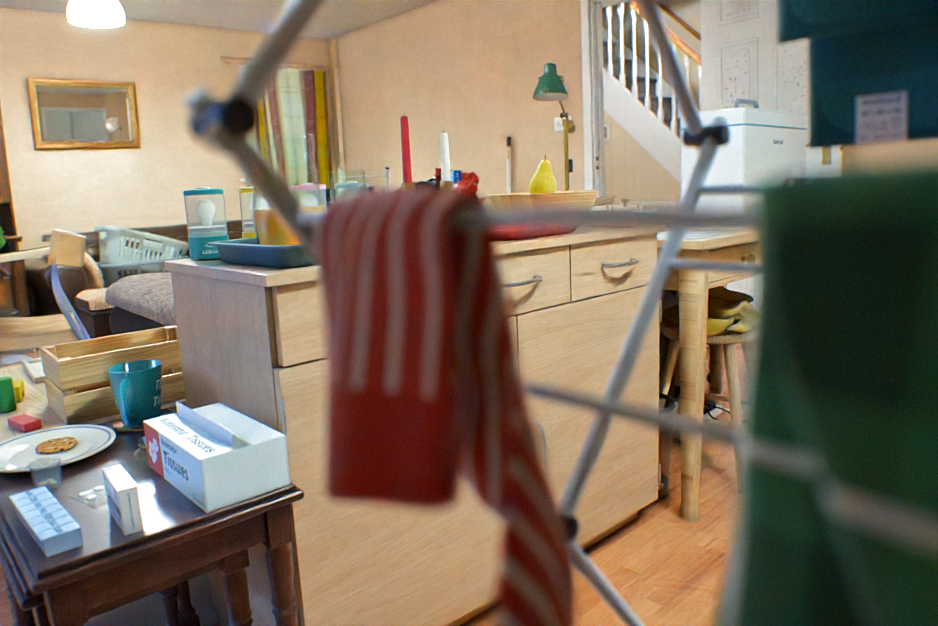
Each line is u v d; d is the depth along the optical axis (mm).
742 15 3477
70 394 1226
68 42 4918
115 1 3752
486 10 4880
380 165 6068
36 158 4858
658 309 1694
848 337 109
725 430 200
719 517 1806
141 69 5289
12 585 791
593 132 4368
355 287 204
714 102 3682
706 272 1696
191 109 233
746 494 157
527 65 4682
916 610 103
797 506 145
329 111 6463
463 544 1307
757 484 154
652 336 1687
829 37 421
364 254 203
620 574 1567
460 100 5211
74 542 781
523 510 189
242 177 5947
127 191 5313
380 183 6107
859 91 413
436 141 5479
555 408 1456
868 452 107
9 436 1171
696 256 1663
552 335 1427
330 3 5121
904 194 107
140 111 5318
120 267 4532
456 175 4726
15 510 868
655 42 420
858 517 110
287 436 1030
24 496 859
